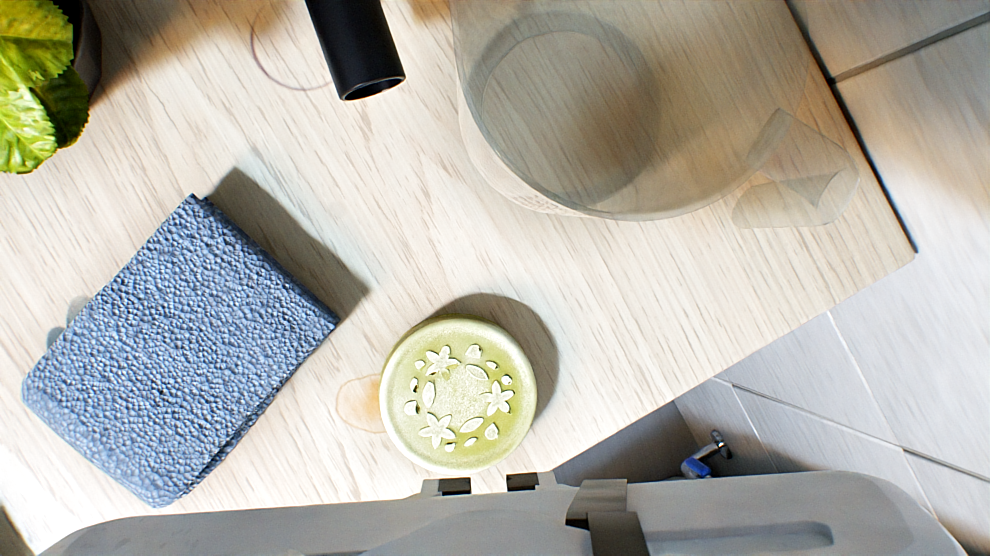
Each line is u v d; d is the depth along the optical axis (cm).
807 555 17.9
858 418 67.6
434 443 42.4
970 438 53.0
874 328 57.1
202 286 40.6
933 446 58.2
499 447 42.8
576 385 45.1
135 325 40.1
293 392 43.7
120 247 42.6
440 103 44.1
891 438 63.8
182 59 42.7
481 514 17.3
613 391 45.3
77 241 42.4
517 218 44.6
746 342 46.0
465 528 12.9
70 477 42.6
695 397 115.4
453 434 42.5
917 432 59.3
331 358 43.8
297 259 43.5
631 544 11.9
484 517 17.1
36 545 42.5
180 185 42.9
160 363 40.6
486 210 44.4
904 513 19.8
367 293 43.9
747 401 93.6
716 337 45.9
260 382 41.0
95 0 42.3
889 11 39.5
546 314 44.9
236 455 43.4
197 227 40.4
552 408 45.0
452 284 44.4
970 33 35.6
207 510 43.3
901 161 44.7
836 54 45.0
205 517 22.4
